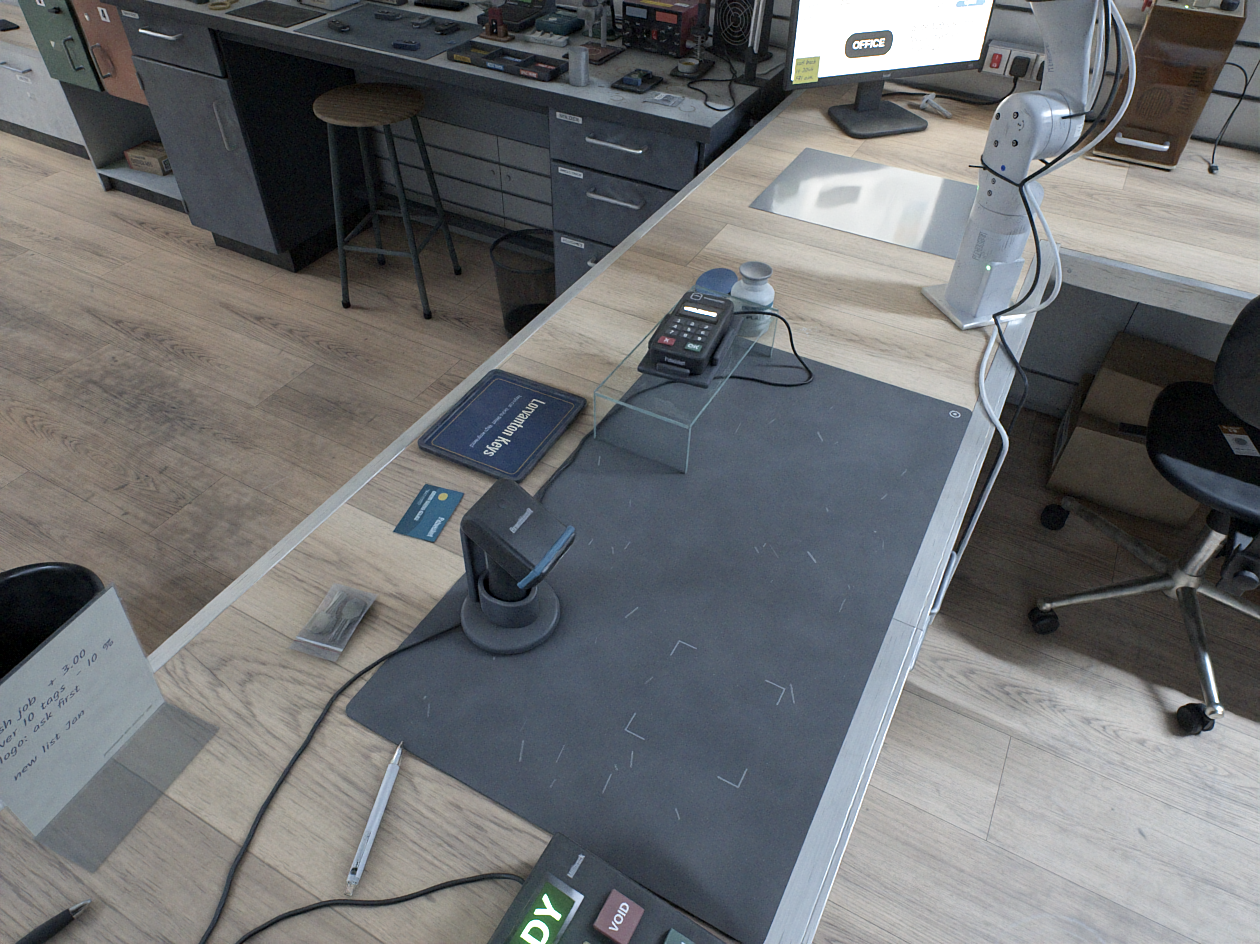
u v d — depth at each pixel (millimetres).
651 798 778
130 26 2553
